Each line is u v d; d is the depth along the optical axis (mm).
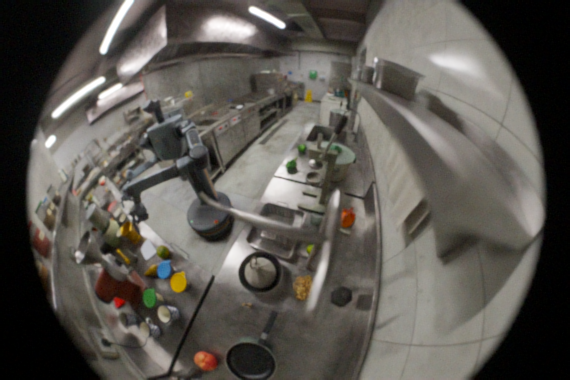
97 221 411
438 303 140
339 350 355
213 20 744
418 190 273
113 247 543
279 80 3208
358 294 519
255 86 3472
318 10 1106
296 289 543
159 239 675
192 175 1284
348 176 1060
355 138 1397
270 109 3435
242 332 419
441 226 142
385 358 172
